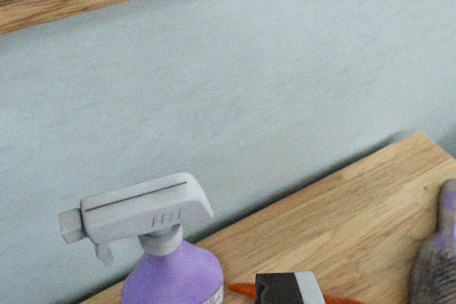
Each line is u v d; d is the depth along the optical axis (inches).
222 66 13.41
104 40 10.48
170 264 12.47
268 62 14.50
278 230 20.82
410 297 18.36
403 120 25.23
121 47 10.89
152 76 12.15
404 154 24.25
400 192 22.53
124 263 19.60
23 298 17.15
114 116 12.50
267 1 12.44
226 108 15.12
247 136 17.26
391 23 16.85
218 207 20.61
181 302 14.15
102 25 10.16
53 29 9.59
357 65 17.81
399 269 19.71
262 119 16.93
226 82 14.08
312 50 15.36
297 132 19.31
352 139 23.28
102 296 18.50
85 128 12.25
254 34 13.14
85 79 11.02
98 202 9.86
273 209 21.60
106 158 13.66
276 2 12.66
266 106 16.40
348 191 22.47
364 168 23.51
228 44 12.85
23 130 11.16
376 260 19.97
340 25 15.17
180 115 14.05
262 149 18.73
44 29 9.48
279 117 17.51
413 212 21.75
